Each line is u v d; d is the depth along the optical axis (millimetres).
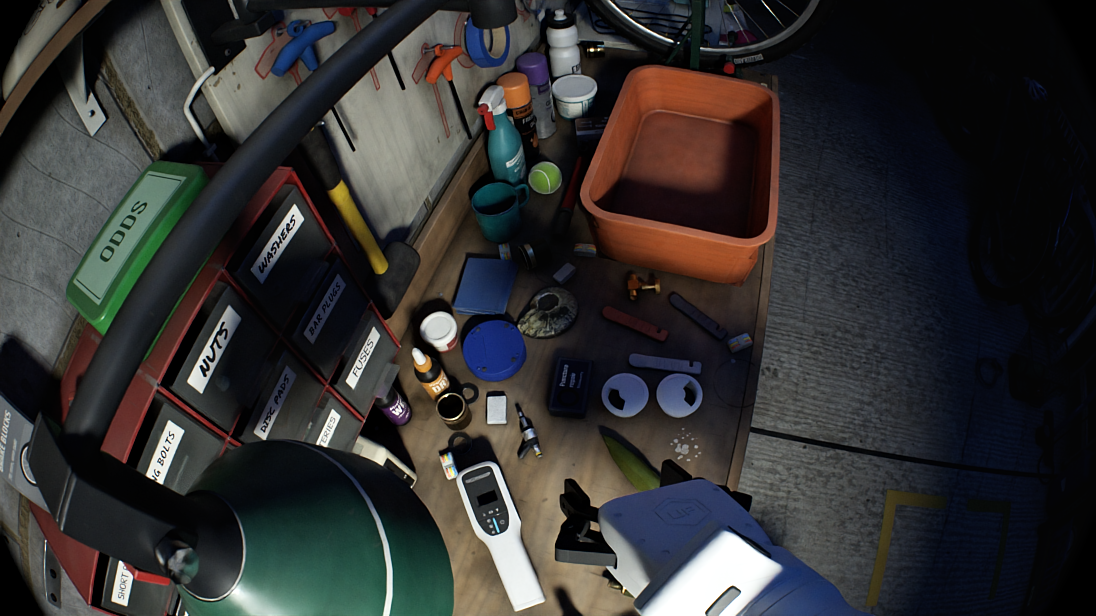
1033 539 1120
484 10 244
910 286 1869
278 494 185
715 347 855
